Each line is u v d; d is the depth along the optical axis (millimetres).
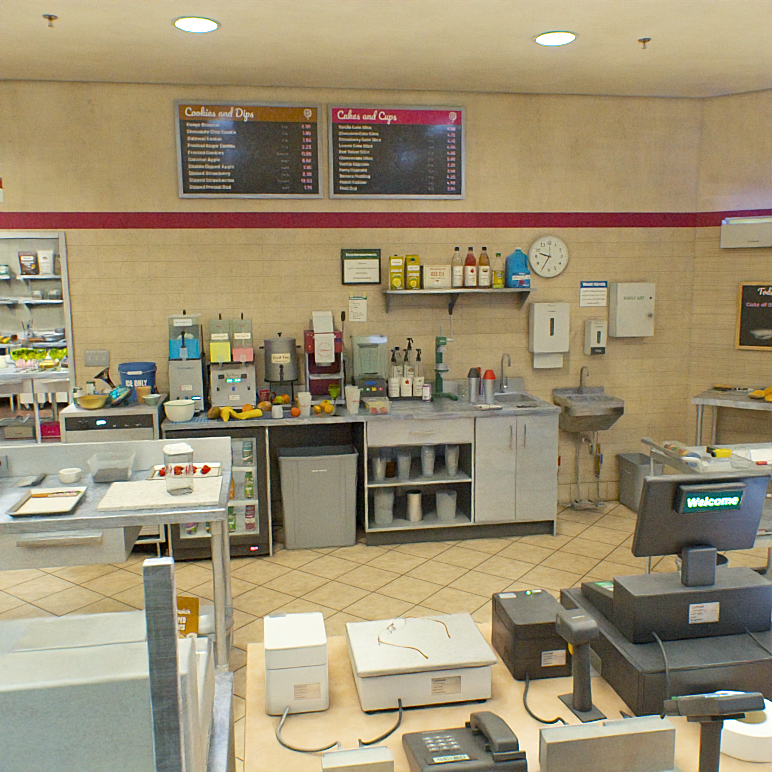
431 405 5215
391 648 1664
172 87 5092
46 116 4995
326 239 5399
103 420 4702
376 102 5318
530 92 5445
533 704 1631
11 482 3399
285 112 5219
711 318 5849
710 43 4302
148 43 4182
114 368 5295
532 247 5607
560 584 4444
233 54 4412
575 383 5858
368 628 1758
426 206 5479
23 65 4593
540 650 1717
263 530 4843
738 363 5778
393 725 1561
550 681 1721
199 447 3606
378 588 4417
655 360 5937
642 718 1441
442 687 1614
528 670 1719
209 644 1567
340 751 1352
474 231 5561
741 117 5554
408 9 3685
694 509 1635
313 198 5330
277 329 5436
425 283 5369
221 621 3086
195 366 4985
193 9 3651
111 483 3365
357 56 4482
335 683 1723
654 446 3814
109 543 2934
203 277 5302
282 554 4966
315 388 5440
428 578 4552
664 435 6043
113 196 5132
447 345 5653
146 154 5127
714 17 3854
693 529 1683
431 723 1566
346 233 5416
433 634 1726
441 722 1569
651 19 3874
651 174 5713
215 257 5296
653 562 4760
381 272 5496
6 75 4819
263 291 5382
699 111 5702
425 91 5360
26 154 5009
